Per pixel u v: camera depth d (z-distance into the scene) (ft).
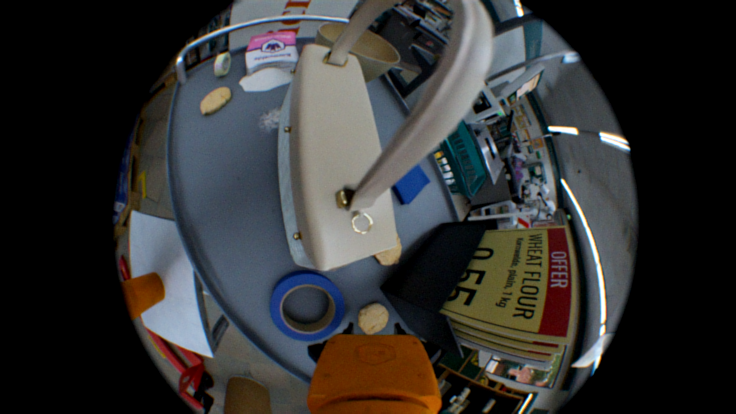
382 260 0.893
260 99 0.563
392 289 0.851
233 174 0.523
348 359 0.306
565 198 13.038
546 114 9.854
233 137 0.506
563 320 0.174
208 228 0.445
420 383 0.207
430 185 1.229
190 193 0.381
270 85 0.570
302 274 0.614
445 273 0.739
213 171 0.458
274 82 0.573
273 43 0.399
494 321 0.393
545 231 0.526
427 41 4.249
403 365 0.280
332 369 0.257
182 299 0.521
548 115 9.473
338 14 0.560
